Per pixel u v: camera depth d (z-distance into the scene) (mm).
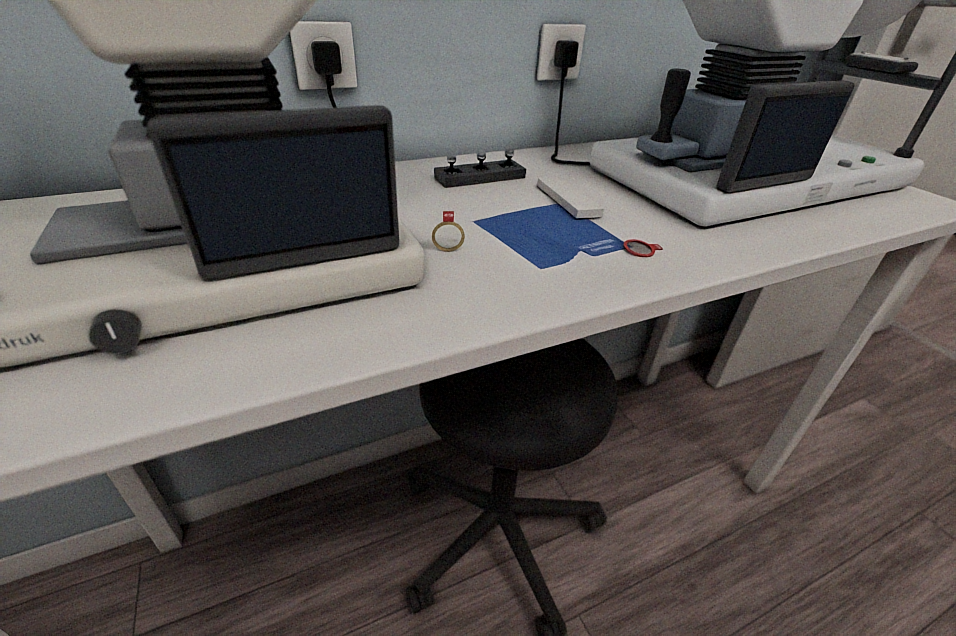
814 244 608
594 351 822
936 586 1012
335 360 390
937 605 980
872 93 991
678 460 1251
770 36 575
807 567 1033
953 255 2322
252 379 368
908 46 955
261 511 1084
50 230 421
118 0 315
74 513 923
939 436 1359
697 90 689
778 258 572
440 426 696
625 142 775
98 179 644
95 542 975
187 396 351
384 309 451
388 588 961
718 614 948
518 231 598
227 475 1035
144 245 421
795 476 1225
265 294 410
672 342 1518
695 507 1140
